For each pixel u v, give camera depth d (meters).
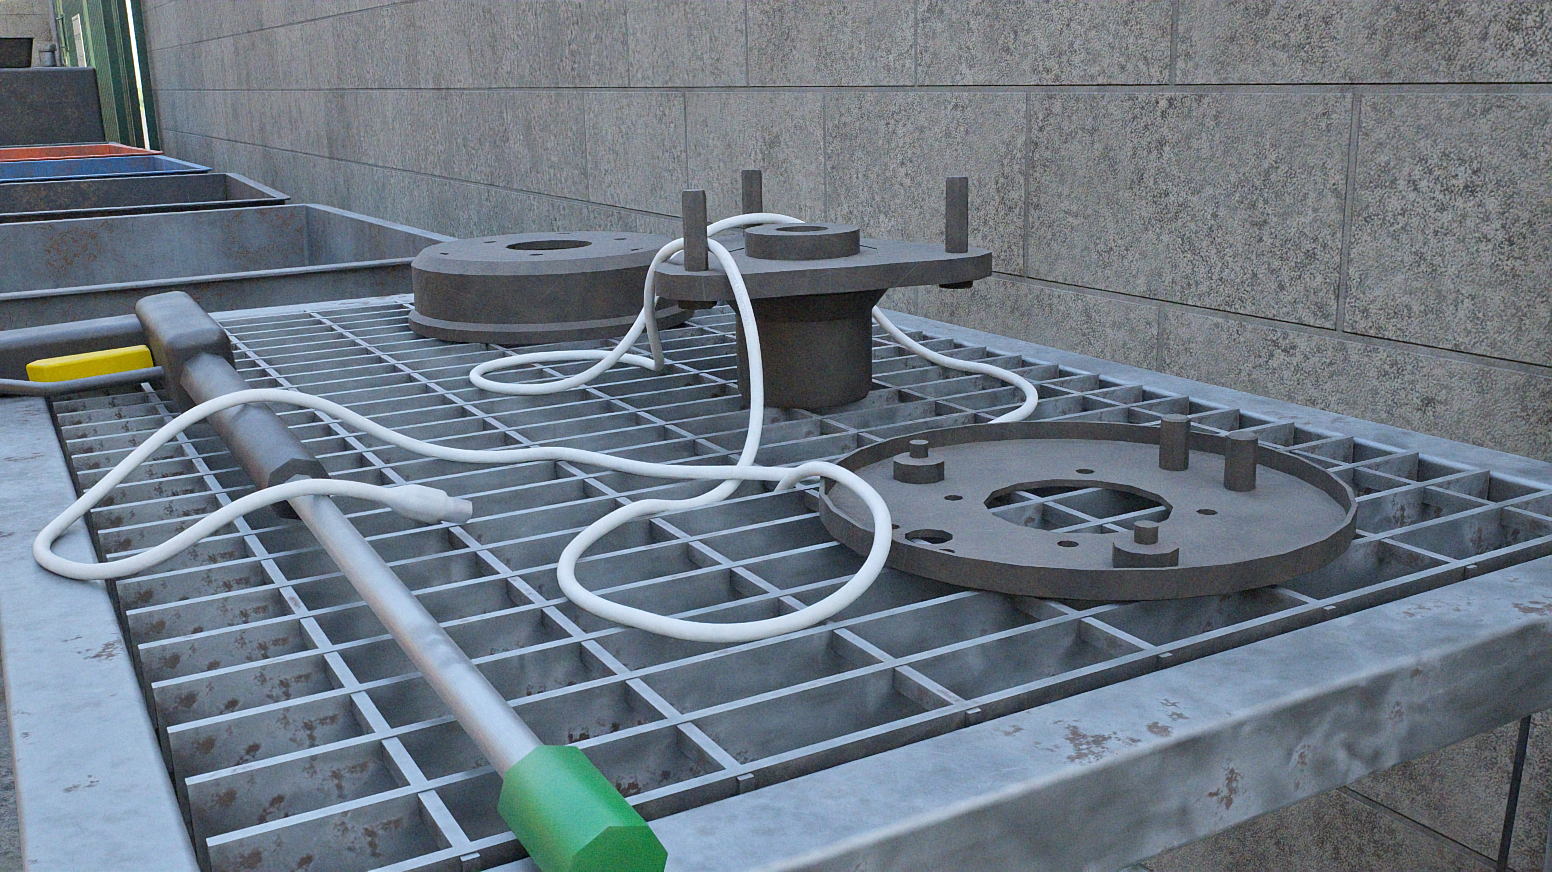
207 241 2.412
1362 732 0.410
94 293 1.532
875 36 1.844
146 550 0.533
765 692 0.435
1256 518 0.529
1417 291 1.205
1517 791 1.125
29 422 0.749
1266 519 0.528
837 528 0.519
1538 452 1.131
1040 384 0.776
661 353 0.783
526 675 0.432
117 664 0.433
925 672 0.420
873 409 0.726
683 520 0.565
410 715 0.416
